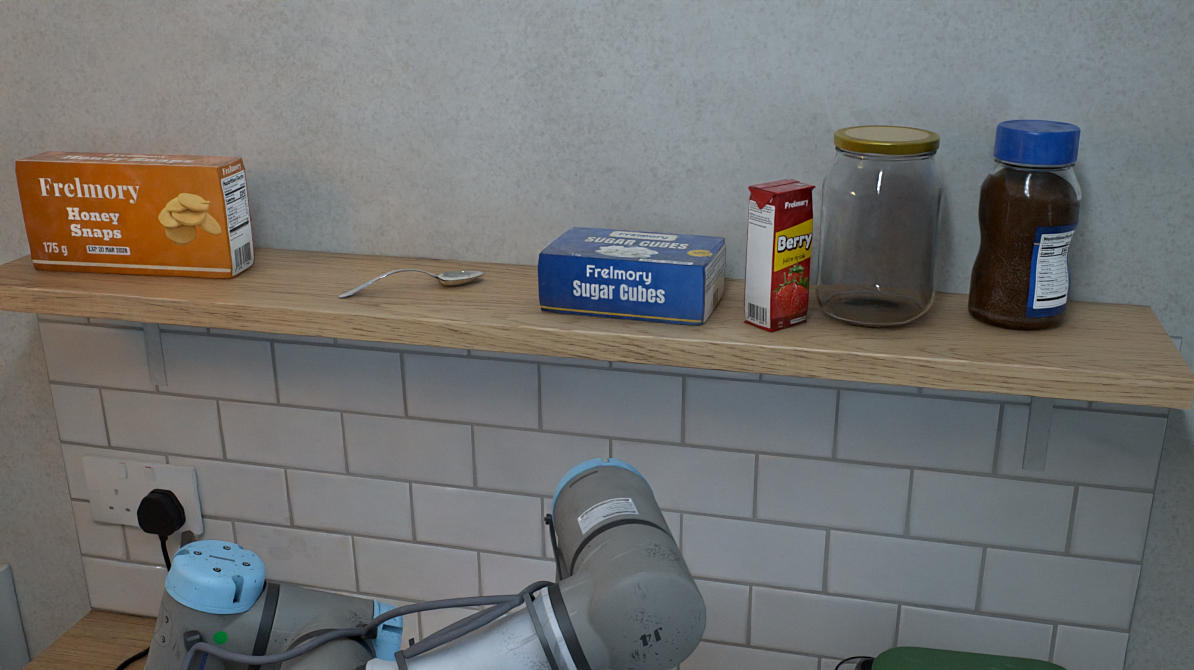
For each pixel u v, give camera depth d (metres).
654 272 0.968
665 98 1.065
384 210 1.172
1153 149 0.981
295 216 1.199
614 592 0.688
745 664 1.244
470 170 1.135
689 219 1.099
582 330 0.966
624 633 0.690
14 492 1.421
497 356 1.190
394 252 1.185
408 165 1.149
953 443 1.105
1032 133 0.910
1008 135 0.924
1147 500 1.078
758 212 0.937
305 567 1.343
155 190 1.088
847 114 1.031
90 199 1.103
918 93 1.011
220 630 0.763
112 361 1.310
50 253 1.131
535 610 0.703
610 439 1.193
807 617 1.206
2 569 1.448
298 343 1.245
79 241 1.121
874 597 1.180
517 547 1.264
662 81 1.061
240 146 1.187
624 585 0.688
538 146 1.110
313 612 0.788
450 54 1.100
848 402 1.116
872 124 1.029
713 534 1.200
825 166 1.051
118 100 1.203
